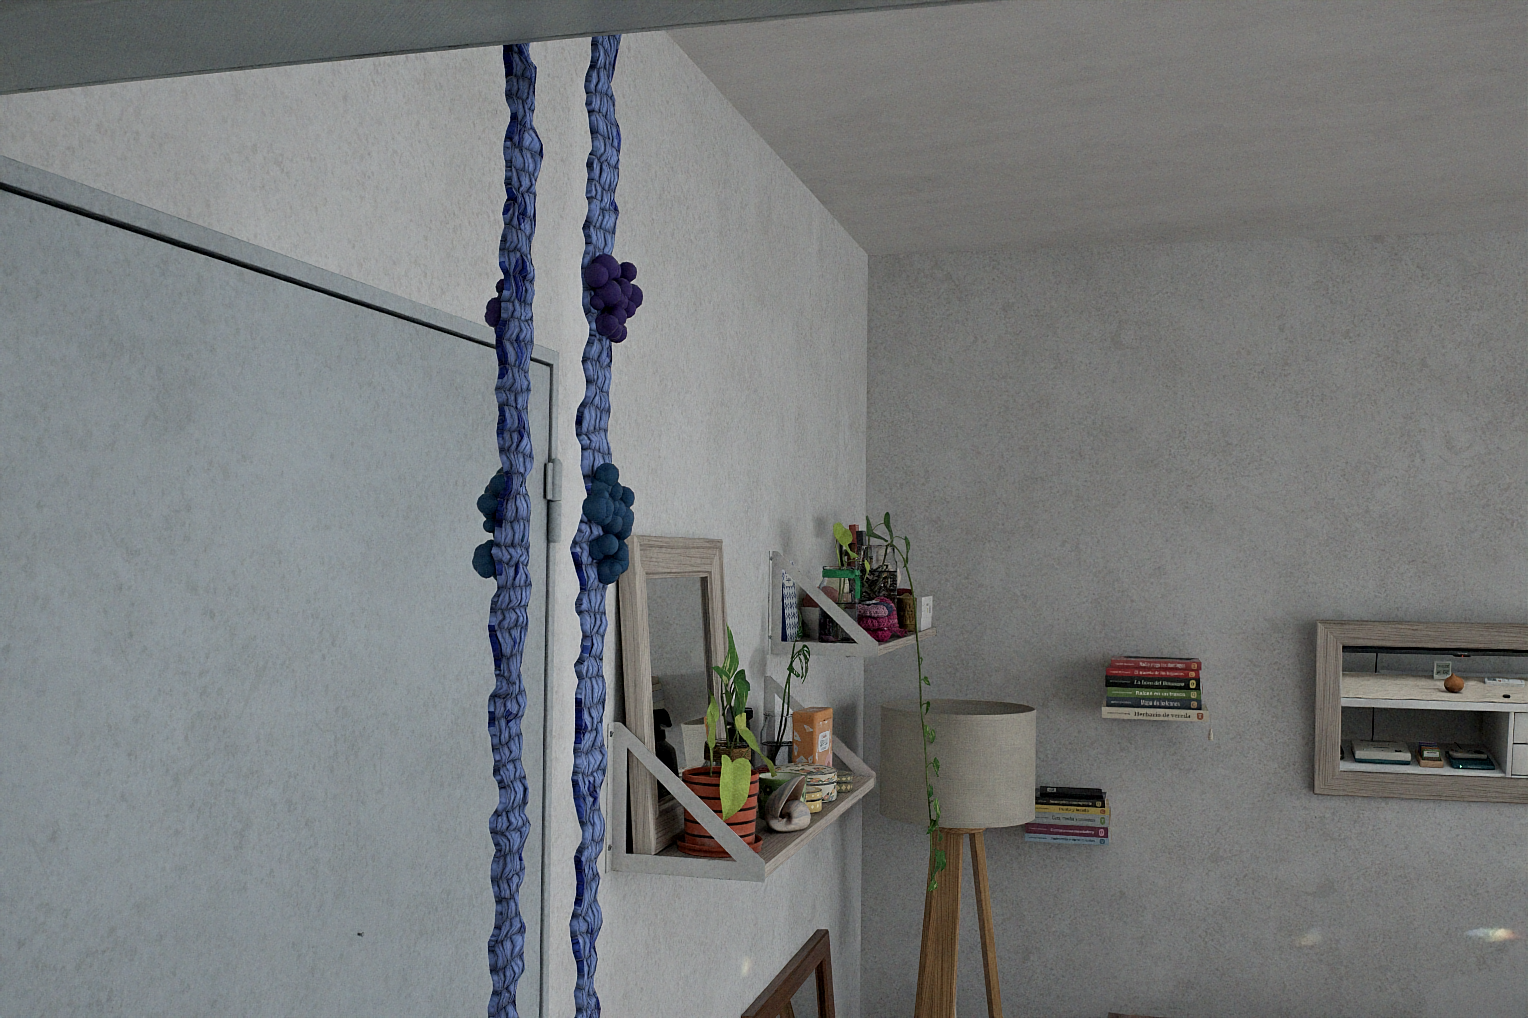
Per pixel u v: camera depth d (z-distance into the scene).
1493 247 3.156
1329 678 3.166
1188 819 3.282
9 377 0.847
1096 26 1.984
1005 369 3.434
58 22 0.555
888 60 2.138
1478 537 3.142
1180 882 3.281
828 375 3.092
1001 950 3.382
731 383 2.363
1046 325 3.412
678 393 2.093
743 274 2.432
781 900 2.703
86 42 0.577
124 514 0.946
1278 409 3.265
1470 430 3.155
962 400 3.458
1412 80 2.177
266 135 1.102
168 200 0.990
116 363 0.938
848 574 2.634
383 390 1.274
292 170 1.137
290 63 0.602
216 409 1.042
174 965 0.994
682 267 2.109
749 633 2.476
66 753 0.894
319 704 1.175
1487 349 3.152
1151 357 3.345
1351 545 3.212
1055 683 3.374
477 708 1.457
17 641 0.854
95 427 0.919
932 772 2.977
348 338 1.217
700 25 0.555
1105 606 3.350
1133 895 3.307
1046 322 3.412
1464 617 3.143
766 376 2.583
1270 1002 3.218
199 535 1.023
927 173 2.770
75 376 0.901
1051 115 2.392
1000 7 1.922
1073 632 3.367
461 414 1.421
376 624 1.263
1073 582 3.372
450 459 1.399
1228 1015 3.241
